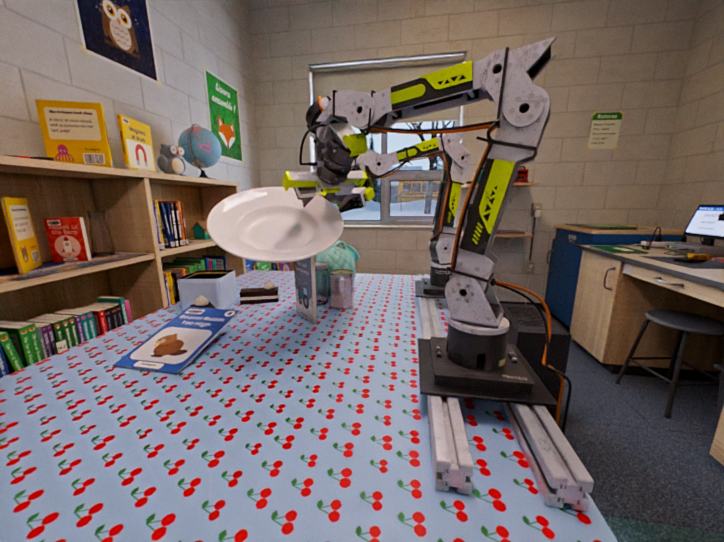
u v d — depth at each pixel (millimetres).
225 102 2551
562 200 2760
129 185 1444
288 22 2818
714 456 1214
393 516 324
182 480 368
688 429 1468
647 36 2408
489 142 420
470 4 2555
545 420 405
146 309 1584
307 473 376
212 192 2219
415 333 773
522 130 408
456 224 2963
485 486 357
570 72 2542
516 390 457
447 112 2826
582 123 2606
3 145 1177
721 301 1206
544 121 394
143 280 1548
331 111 542
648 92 2484
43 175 1284
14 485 363
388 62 2776
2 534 309
